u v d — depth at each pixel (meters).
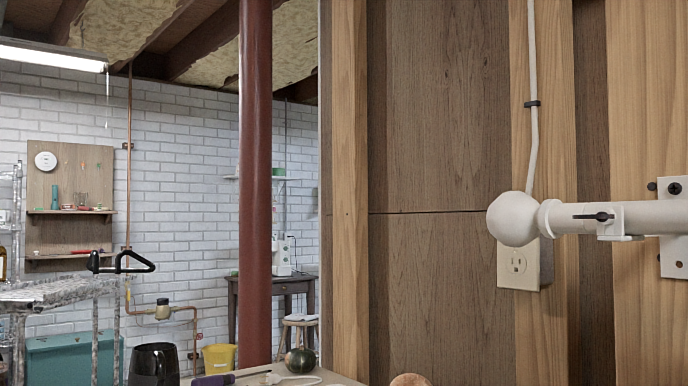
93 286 2.217
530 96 0.807
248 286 1.366
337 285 1.209
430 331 1.060
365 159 1.185
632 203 0.284
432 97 1.071
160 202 3.976
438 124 1.056
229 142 4.328
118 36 3.063
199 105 4.185
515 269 0.761
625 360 0.362
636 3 0.362
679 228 0.263
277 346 4.506
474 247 0.974
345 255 1.186
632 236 0.287
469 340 0.978
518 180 0.821
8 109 3.420
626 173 0.365
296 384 1.105
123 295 3.793
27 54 2.711
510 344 0.905
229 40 3.207
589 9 0.804
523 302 0.808
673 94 0.342
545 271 0.754
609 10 0.377
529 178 0.782
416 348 1.091
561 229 0.316
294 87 4.905
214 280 4.198
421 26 1.102
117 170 3.804
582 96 0.810
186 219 4.085
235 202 4.335
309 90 4.699
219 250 4.238
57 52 2.751
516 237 0.337
